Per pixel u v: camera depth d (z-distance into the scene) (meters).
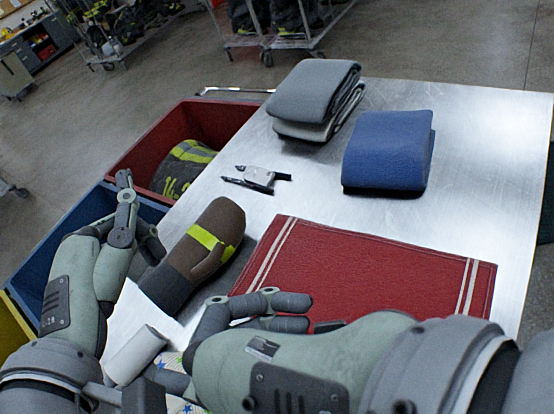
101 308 0.228
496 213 0.527
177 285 0.579
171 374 0.205
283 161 0.781
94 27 4.641
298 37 2.857
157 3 4.937
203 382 0.141
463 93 0.745
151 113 3.317
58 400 0.163
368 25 3.155
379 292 0.502
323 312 0.510
